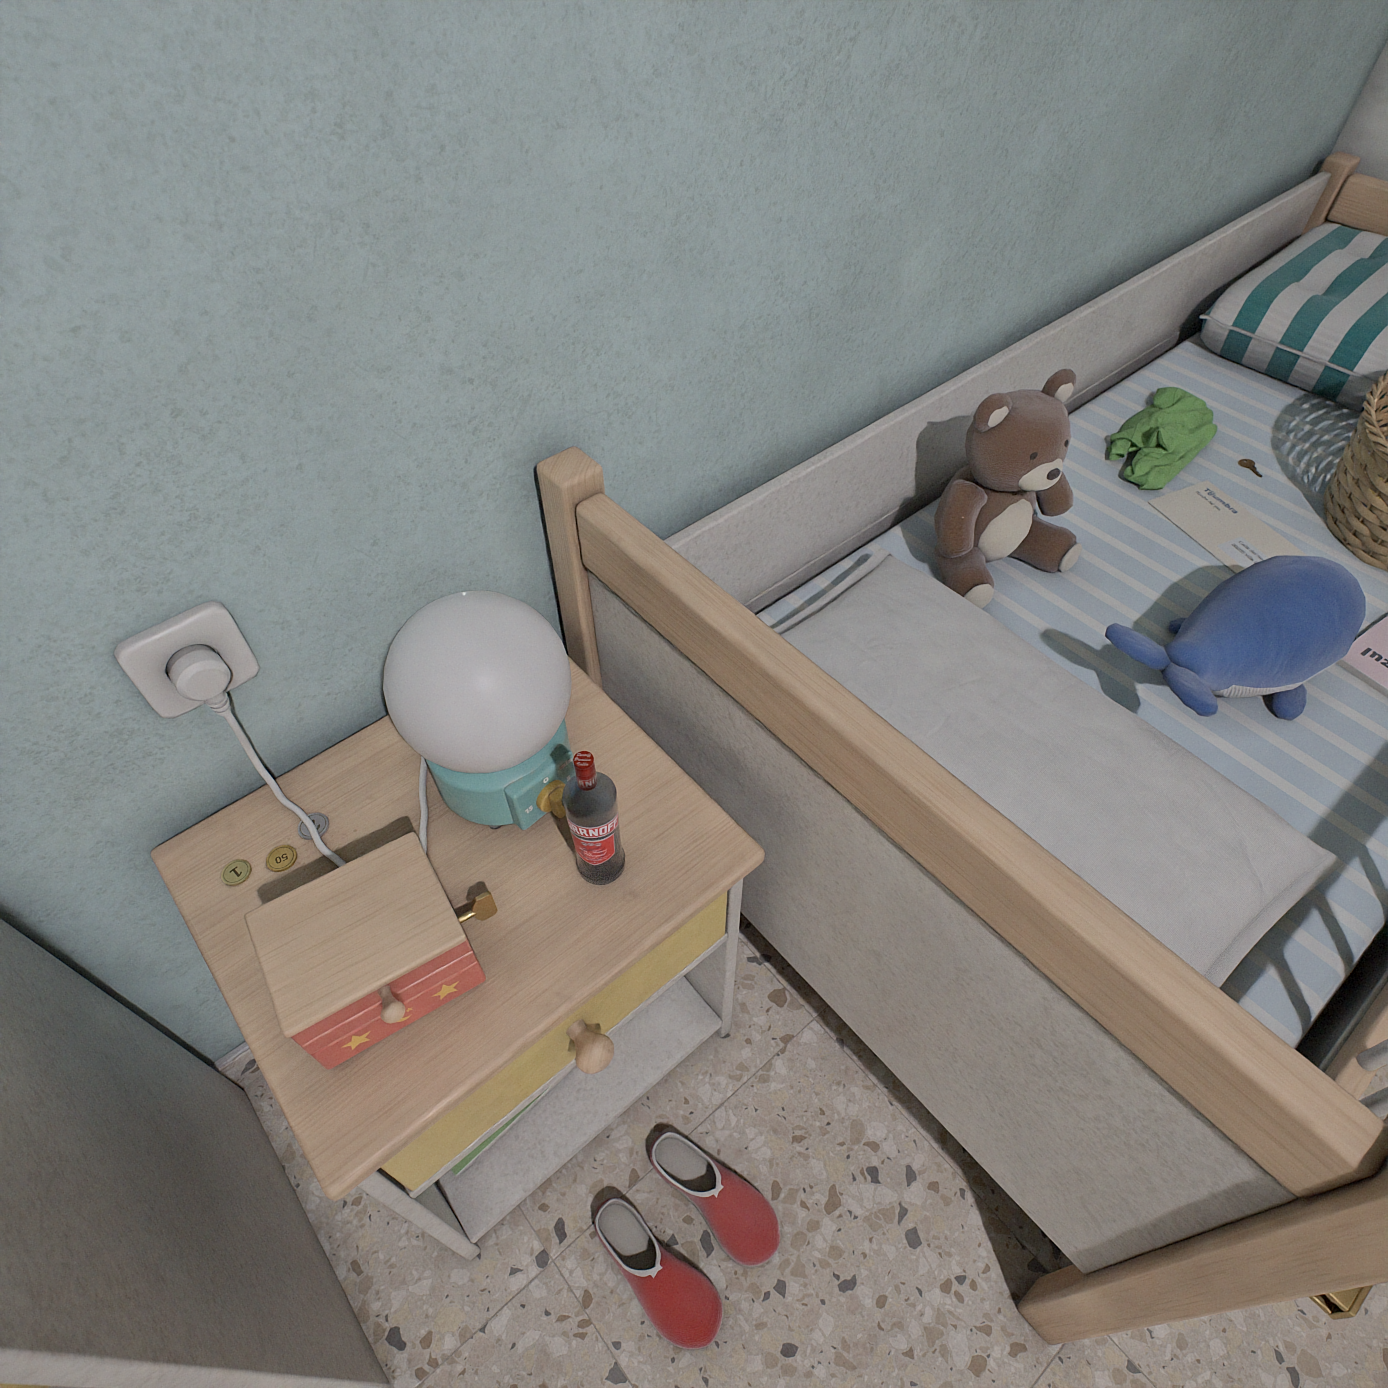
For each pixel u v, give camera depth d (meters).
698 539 0.962
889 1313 0.927
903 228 0.939
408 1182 0.700
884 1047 0.869
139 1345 0.500
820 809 0.714
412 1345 0.911
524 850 0.746
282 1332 0.709
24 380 0.508
